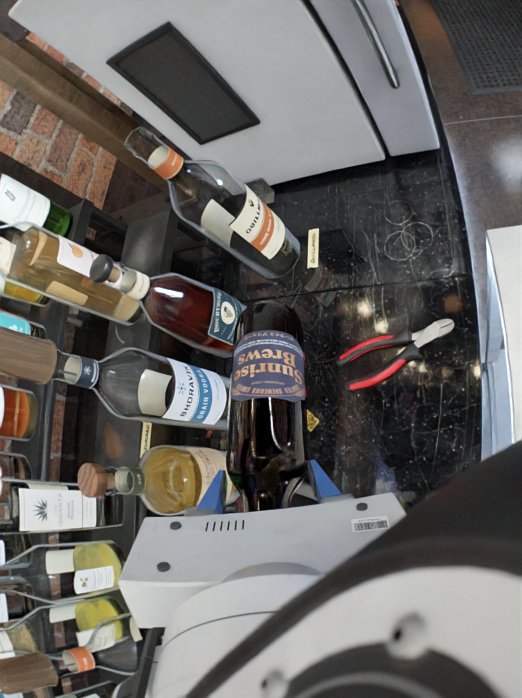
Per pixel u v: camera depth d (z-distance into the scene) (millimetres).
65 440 785
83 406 776
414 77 389
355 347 515
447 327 464
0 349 475
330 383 534
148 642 111
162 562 160
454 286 481
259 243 526
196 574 153
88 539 688
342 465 497
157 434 658
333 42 385
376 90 422
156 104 455
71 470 754
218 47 371
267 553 166
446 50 1758
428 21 1867
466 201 1548
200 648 89
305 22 331
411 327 498
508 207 1445
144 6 305
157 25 333
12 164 638
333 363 539
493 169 1509
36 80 420
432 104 554
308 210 620
